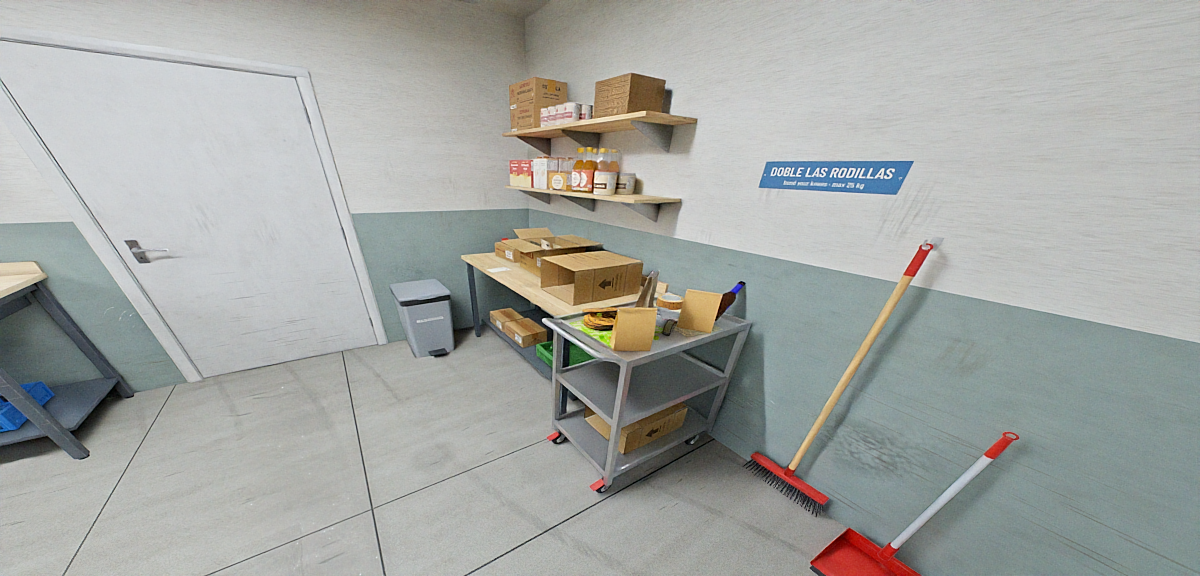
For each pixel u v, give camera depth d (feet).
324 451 5.325
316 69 5.770
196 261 6.121
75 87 4.679
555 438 5.496
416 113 6.755
